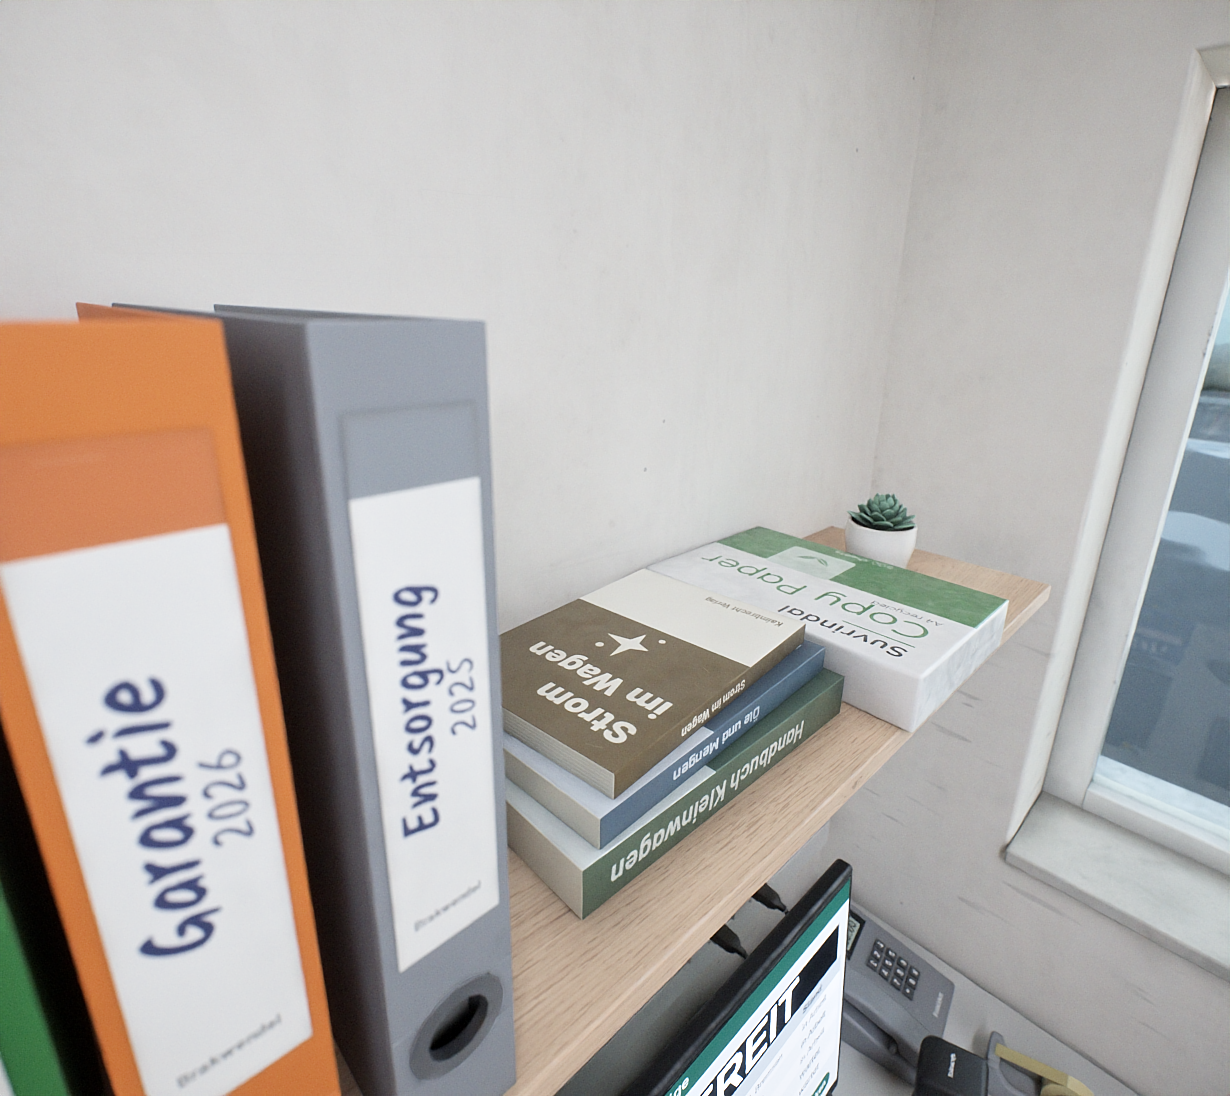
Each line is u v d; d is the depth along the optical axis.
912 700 0.510
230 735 0.164
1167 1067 0.924
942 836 1.106
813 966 0.681
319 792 0.230
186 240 0.374
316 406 0.161
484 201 0.495
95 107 0.336
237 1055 0.185
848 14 0.755
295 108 0.397
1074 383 0.851
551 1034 0.299
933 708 0.541
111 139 0.343
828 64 0.750
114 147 0.344
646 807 0.383
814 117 0.754
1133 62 0.753
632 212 0.597
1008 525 0.940
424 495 0.186
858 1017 0.987
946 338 0.953
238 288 0.397
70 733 0.141
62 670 0.137
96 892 0.151
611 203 0.579
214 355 0.144
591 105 0.542
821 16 0.722
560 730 0.394
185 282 0.378
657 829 0.387
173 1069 0.173
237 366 0.203
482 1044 0.259
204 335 0.142
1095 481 0.860
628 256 0.606
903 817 1.152
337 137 0.416
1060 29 0.794
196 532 0.148
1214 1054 0.880
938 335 0.960
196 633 0.153
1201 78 0.754
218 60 0.366
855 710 0.546
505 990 0.261
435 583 0.196
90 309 0.295
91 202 0.343
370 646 0.185
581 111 0.536
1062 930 0.993
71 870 0.147
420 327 0.175
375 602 0.183
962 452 0.967
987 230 0.890
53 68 0.322
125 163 0.349
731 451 0.787
